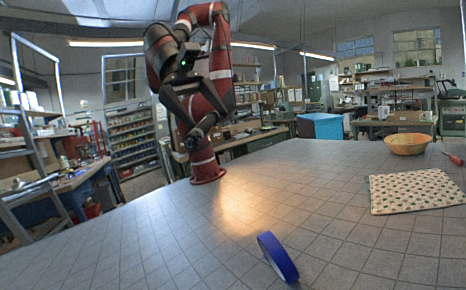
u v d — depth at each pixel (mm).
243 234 339
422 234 371
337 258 309
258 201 495
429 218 425
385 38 5631
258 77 1912
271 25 4951
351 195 554
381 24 5568
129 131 1678
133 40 729
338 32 6113
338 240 360
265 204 483
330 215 451
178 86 211
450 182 585
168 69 193
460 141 4276
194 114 490
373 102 2897
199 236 282
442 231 374
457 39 4936
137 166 1804
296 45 3852
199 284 155
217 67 518
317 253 318
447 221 406
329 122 2208
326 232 385
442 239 349
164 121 1768
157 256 146
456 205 466
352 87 6364
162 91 164
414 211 459
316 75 6770
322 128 2176
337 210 475
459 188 554
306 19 5104
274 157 935
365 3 4554
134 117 1831
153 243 170
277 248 222
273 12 4117
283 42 3729
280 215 437
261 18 4263
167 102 176
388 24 5497
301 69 6964
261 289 208
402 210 457
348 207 489
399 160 839
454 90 4904
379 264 296
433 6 4834
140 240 146
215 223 351
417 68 5516
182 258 190
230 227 352
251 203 479
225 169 716
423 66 5610
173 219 296
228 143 1246
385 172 717
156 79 221
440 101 4658
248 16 3320
